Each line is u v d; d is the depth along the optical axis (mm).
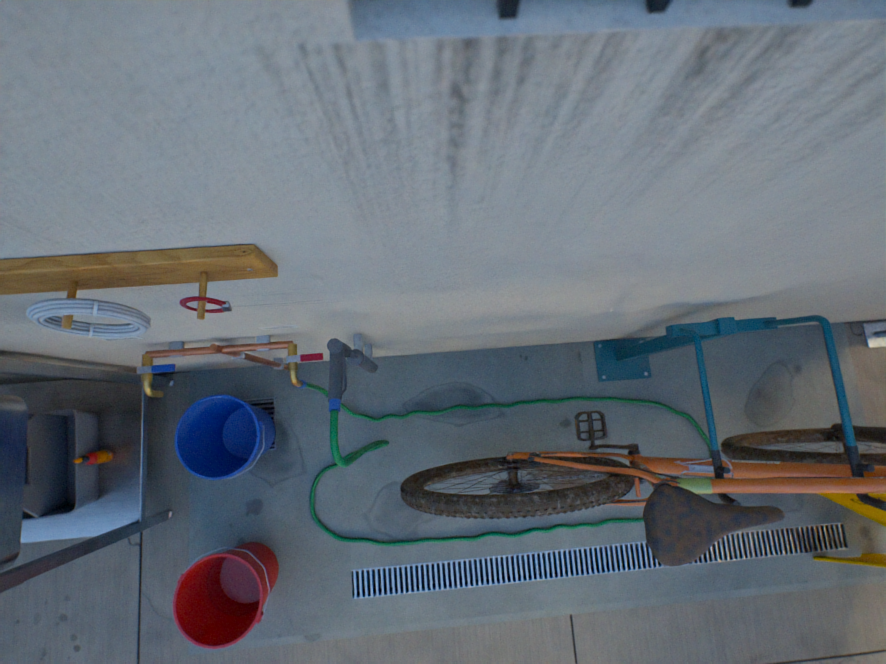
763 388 1909
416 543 1743
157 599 1694
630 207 559
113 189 420
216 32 261
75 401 1599
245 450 1778
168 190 430
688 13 287
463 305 1035
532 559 1837
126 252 563
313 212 502
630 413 1870
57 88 293
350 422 1818
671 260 805
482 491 1798
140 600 1693
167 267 579
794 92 360
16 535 1131
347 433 1811
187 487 1759
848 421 1010
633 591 1764
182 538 1730
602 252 728
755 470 1196
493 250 677
